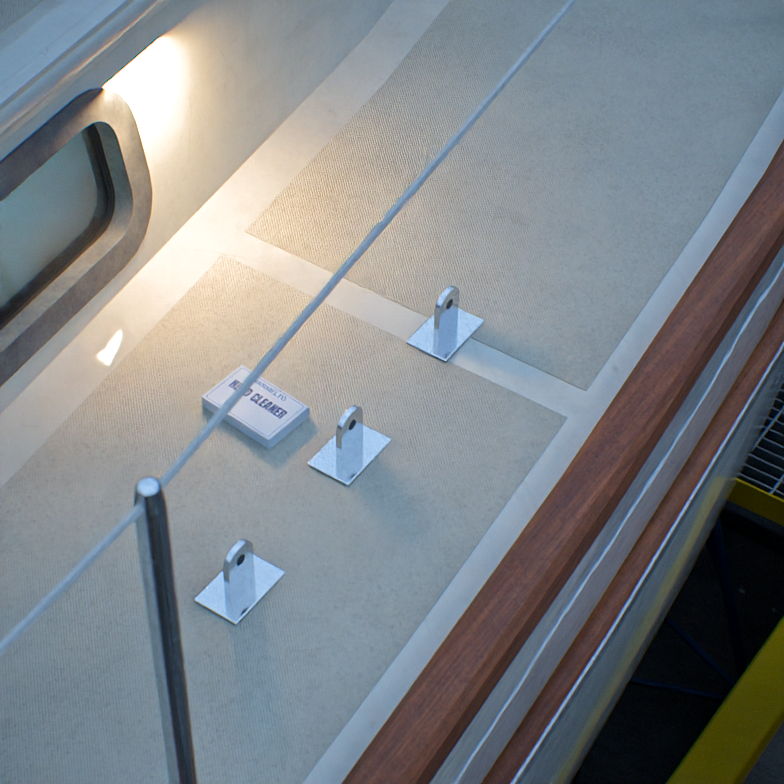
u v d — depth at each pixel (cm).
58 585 134.4
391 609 208.6
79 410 229.7
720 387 249.3
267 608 208.9
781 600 618.9
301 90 269.0
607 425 220.6
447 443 225.3
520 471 222.1
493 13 283.6
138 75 236.5
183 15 241.4
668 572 269.3
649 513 239.0
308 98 270.7
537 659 215.6
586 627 229.3
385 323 239.3
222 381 230.1
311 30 267.5
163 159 245.1
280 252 248.6
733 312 236.6
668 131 264.2
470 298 242.1
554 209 253.5
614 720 585.5
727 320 235.2
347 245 249.2
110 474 222.6
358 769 189.3
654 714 587.1
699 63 274.5
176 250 249.2
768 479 446.8
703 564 629.4
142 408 229.8
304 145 263.5
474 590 210.4
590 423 227.3
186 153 249.1
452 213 253.3
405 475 221.9
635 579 234.6
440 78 273.2
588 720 260.4
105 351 236.6
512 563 206.8
